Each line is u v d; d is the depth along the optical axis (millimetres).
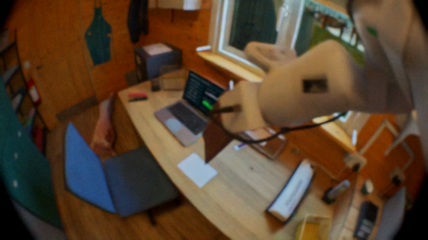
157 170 895
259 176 659
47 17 663
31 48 633
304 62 119
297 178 571
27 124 693
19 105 508
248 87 196
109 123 1515
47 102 1152
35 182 416
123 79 2095
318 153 721
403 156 217
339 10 315
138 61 1321
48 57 950
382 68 52
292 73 133
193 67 1324
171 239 830
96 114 1780
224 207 531
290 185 551
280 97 148
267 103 167
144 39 1968
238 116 207
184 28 1207
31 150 568
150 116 898
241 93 194
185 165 674
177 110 946
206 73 1224
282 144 819
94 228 666
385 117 344
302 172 592
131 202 683
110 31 1535
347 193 495
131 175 834
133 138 1598
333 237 298
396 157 269
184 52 1340
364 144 467
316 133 704
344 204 443
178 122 872
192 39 1188
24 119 706
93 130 1555
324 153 688
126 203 668
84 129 1527
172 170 646
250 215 502
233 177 651
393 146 289
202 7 963
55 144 1176
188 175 634
